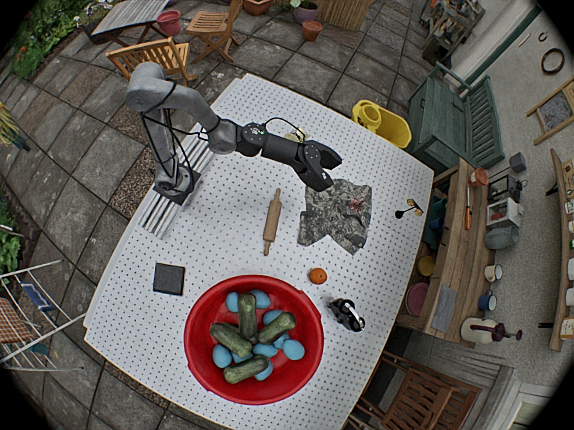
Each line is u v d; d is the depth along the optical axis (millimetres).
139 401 1166
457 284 926
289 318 593
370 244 827
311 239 775
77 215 1476
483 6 1715
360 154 924
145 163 1694
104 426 986
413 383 965
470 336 783
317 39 2431
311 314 595
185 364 616
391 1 3366
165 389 574
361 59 2439
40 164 1504
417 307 1202
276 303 718
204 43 2164
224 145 502
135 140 1734
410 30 3016
